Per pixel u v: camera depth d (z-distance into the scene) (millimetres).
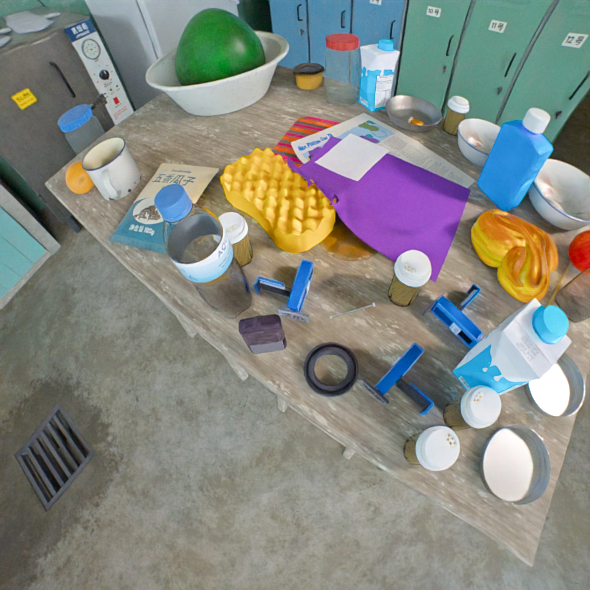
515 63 1028
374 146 565
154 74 617
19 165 1060
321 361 388
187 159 592
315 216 449
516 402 339
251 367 390
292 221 436
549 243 397
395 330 400
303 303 427
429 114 603
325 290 434
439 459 257
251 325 333
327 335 403
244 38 517
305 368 375
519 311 262
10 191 1236
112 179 513
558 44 910
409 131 595
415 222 478
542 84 1020
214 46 509
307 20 1458
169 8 1126
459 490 299
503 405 340
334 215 472
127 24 1193
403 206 494
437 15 1073
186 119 670
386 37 1291
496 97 1184
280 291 420
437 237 463
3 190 1104
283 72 753
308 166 534
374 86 581
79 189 547
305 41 1574
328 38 530
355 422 350
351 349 393
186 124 659
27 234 1280
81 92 1115
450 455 257
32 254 1352
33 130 1038
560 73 959
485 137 547
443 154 557
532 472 296
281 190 468
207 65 536
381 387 340
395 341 393
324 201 452
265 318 336
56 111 1073
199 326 421
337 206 451
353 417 353
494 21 971
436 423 340
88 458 991
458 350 380
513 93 1119
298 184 475
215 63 532
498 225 410
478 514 283
